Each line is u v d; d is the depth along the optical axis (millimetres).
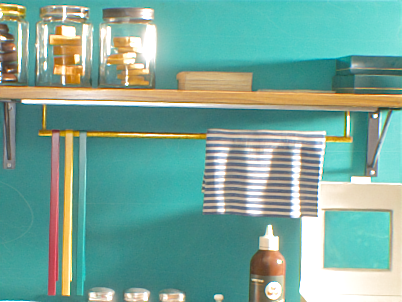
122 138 2306
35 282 2331
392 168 2323
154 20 2284
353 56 2133
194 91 2127
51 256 2245
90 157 2308
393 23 2294
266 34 2291
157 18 2284
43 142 2303
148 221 2323
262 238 2260
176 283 2337
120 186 2315
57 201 2235
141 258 2330
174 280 2336
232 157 2230
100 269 2331
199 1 2282
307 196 2239
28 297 2333
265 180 2230
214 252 2332
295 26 2291
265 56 2296
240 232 2329
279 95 2131
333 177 2322
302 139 2227
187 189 2319
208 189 2229
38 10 2278
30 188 2312
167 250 2330
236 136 2224
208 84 2148
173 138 2232
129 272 2333
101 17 2282
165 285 2337
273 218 2328
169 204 2321
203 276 2337
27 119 2298
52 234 2241
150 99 2127
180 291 2267
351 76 2152
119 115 2301
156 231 2326
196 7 2283
